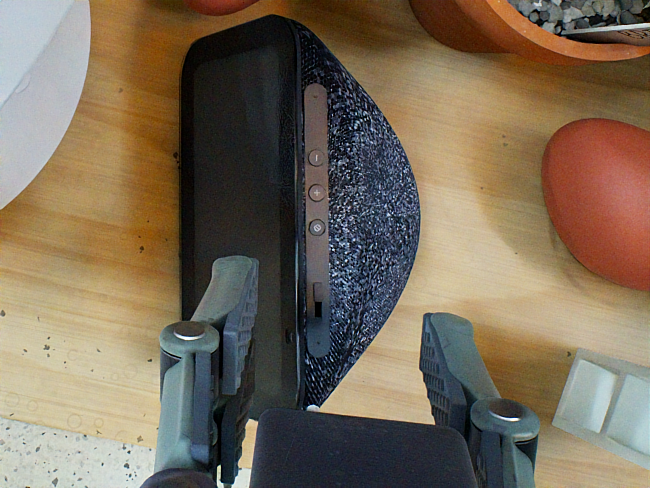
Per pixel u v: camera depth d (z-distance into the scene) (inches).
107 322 14.55
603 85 15.76
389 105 15.30
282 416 5.40
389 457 5.02
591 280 15.54
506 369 15.28
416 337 15.13
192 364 7.93
